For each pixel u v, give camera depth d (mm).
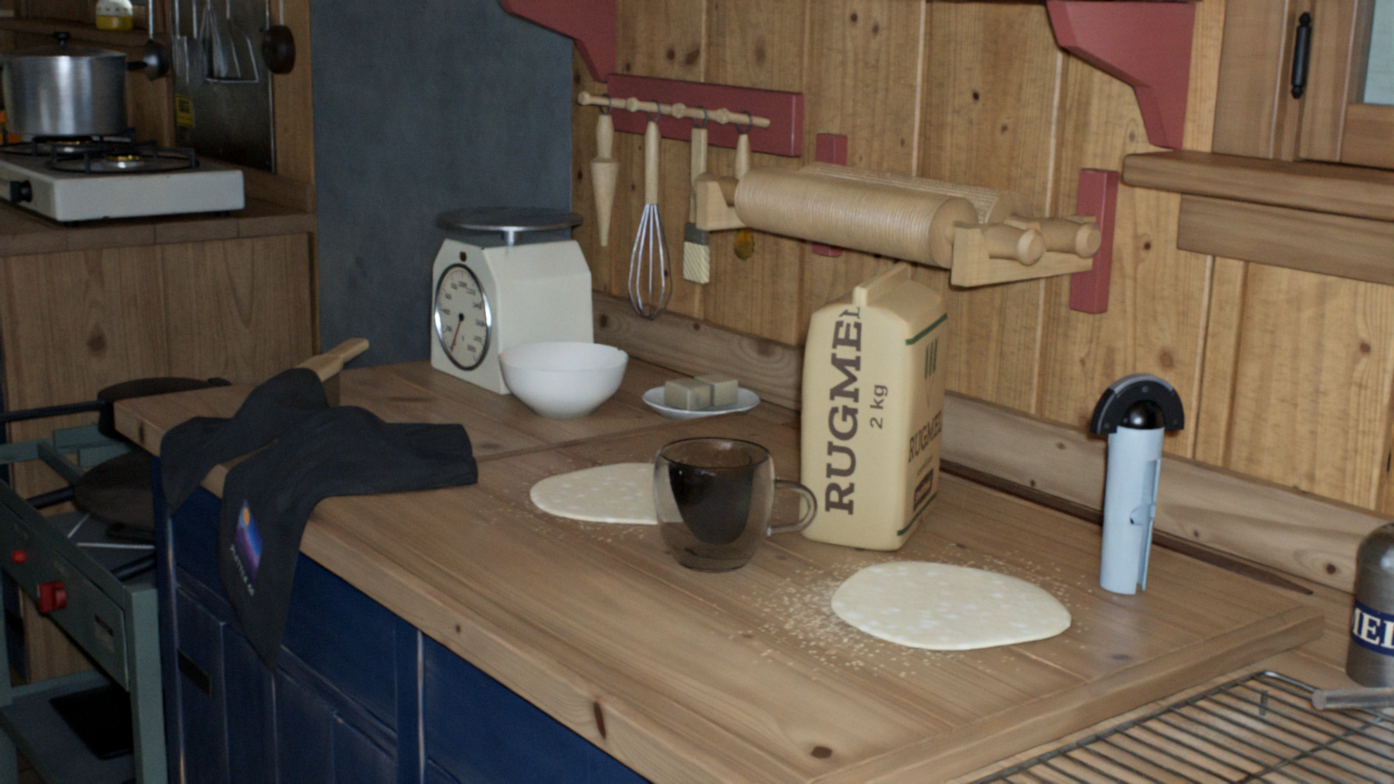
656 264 2077
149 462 2333
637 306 2071
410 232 2519
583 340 1947
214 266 2751
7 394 2592
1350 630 1176
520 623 1198
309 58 2792
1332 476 1364
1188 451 1476
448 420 1784
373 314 2656
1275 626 1206
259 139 2983
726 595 1239
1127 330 1511
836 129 1782
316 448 1519
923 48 1669
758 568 1298
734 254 1951
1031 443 1581
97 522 2554
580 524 1391
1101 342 1536
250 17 2944
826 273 1826
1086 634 1182
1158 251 1472
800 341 1889
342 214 2697
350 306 2719
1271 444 1406
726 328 1946
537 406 1788
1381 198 1207
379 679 1452
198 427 1720
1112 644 1165
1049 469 1567
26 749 2426
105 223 2675
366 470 1507
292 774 1644
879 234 1493
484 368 1912
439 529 1369
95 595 2040
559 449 1608
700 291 2020
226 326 2786
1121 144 1489
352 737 1516
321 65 2686
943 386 1412
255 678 1690
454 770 1360
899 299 1335
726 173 1943
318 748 1583
